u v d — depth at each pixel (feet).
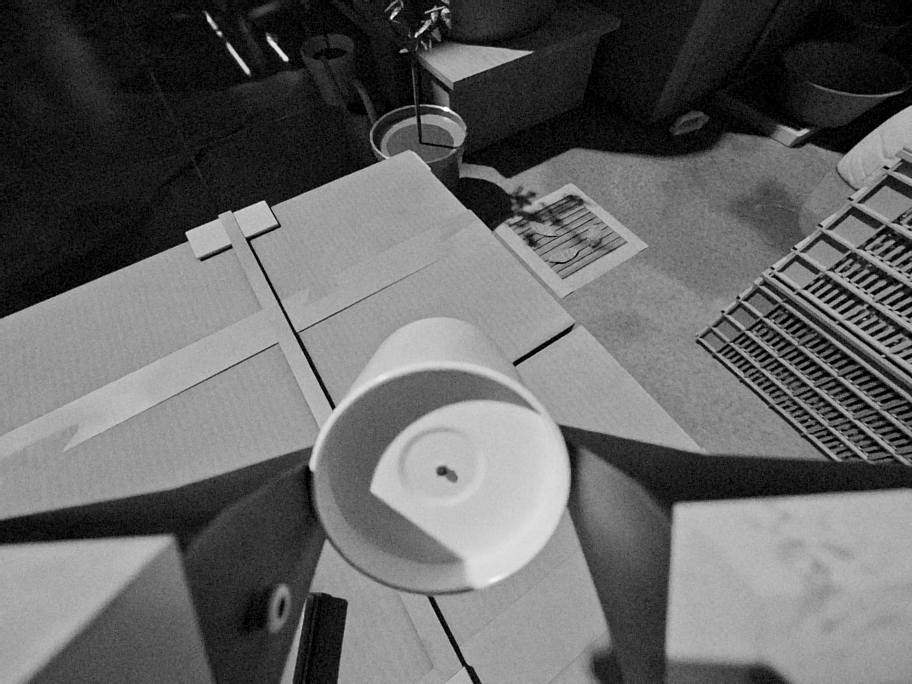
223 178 4.928
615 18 4.562
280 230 1.484
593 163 4.915
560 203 4.546
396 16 4.716
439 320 0.398
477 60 4.147
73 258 4.298
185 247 1.452
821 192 4.560
